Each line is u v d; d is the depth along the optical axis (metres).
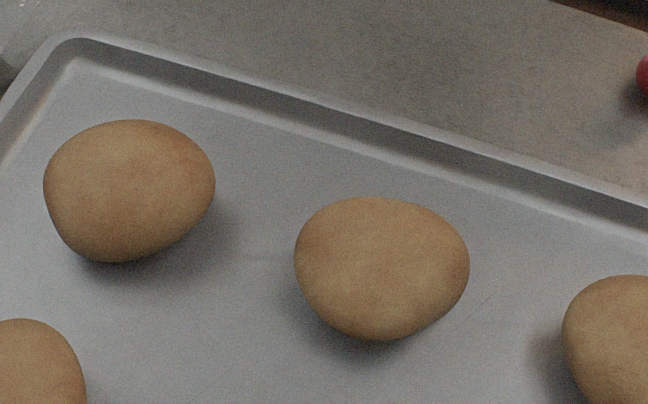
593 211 0.473
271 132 0.488
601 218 0.473
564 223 0.472
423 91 0.521
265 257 0.444
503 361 0.423
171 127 0.438
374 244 0.396
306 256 0.405
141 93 0.496
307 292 0.404
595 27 0.570
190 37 0.530
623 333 0.387
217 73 0.486
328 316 0.398
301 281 0.407
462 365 0.420
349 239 0.399
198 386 0.402
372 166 0.482
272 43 0.532
